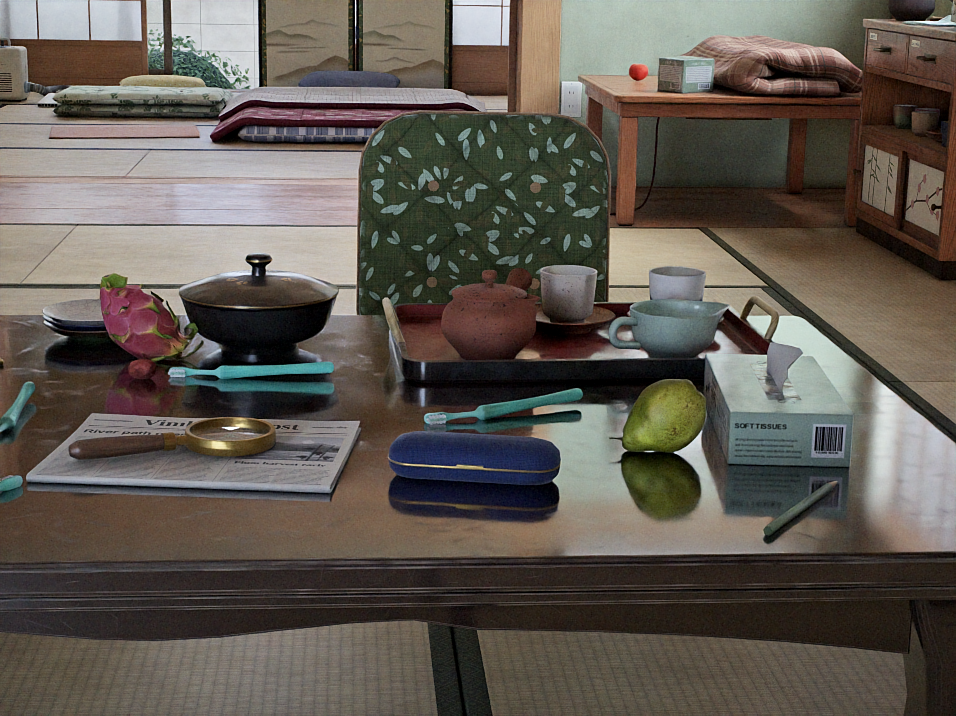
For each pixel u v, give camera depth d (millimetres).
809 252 4776
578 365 1919
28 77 9491
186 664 1971
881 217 4874
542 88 5906
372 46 9428
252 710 1856
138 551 1366
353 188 5863
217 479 1528
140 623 1402
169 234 4869
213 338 2003
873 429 1759
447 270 2881
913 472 1615
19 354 2007
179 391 1855
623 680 1950
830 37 5956
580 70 5914
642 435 1640
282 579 1354
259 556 1360
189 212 5273
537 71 5891
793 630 1452
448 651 2020
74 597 1357
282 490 1519
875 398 1882
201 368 1957
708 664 1999
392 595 1378
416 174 2882
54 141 7064
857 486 1569
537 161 2885
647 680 1952
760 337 2059
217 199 5550
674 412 1629
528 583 1371
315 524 1438
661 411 1630
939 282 4372
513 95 6059
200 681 1926
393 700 1887
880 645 1462
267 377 1922
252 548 1378
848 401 1867
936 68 4404
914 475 1605
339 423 1710
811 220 5351
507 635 2072
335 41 9396
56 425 1716
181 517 1449
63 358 1992
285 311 1973
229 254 4574
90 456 1570
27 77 8821
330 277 4284
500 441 1554
